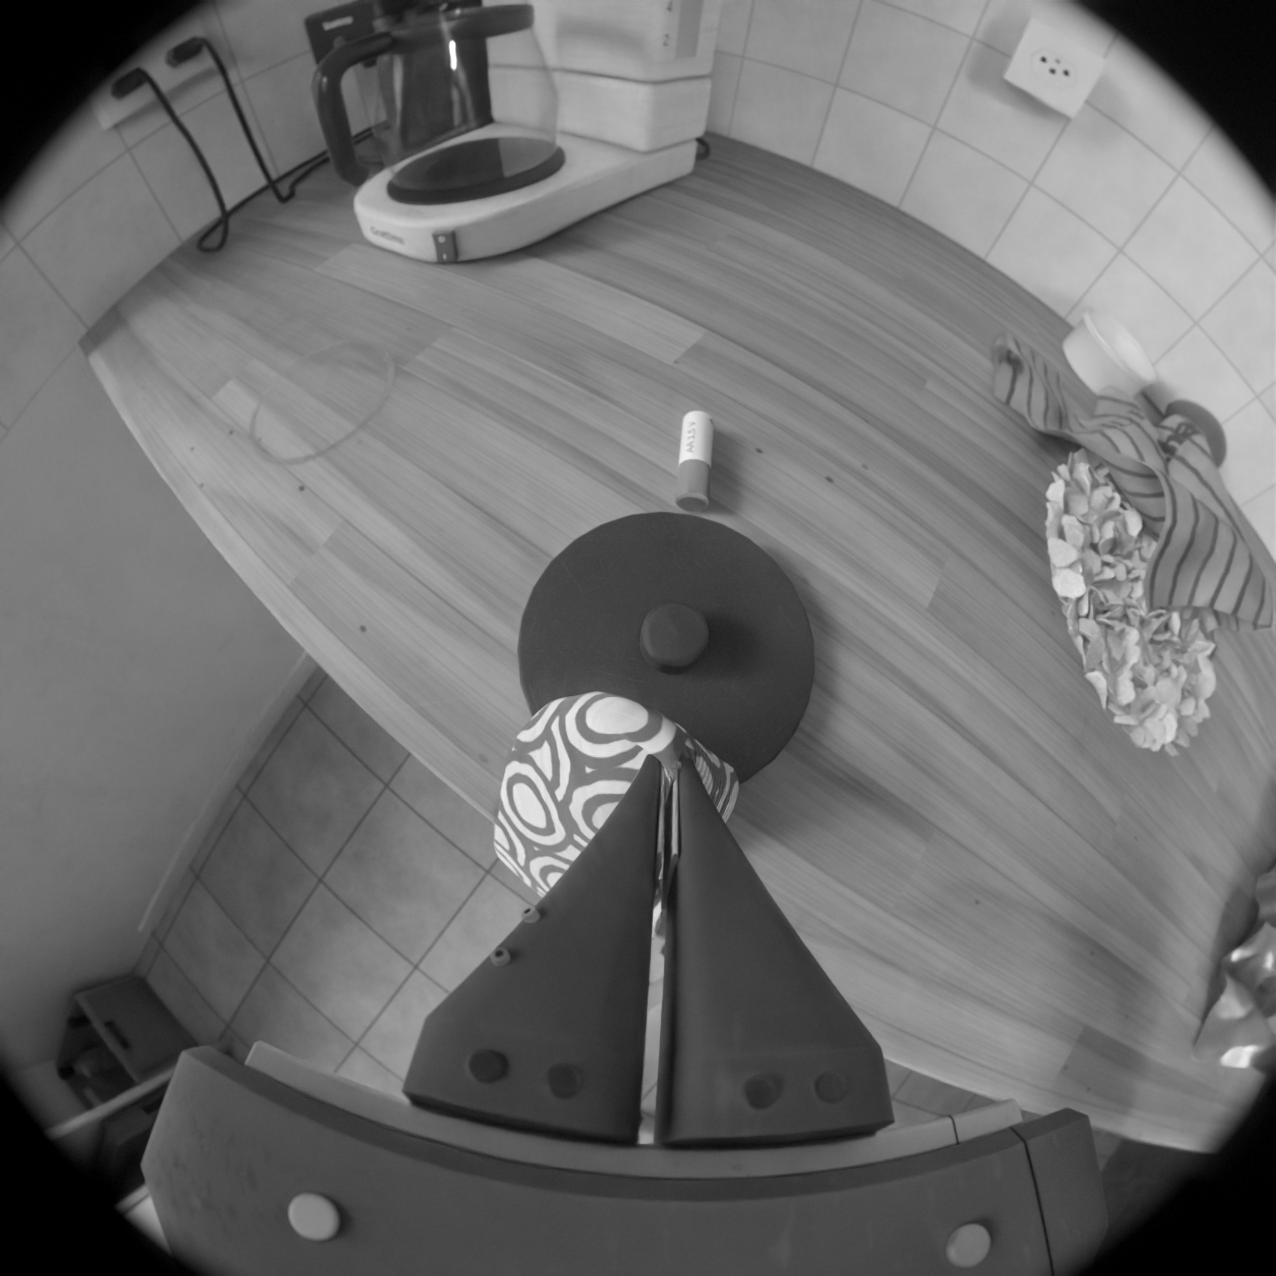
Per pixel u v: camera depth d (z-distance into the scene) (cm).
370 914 93.1
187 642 68.0
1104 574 18.6
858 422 24.3
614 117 24.4
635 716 12.5
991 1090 14.5
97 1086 48.7
